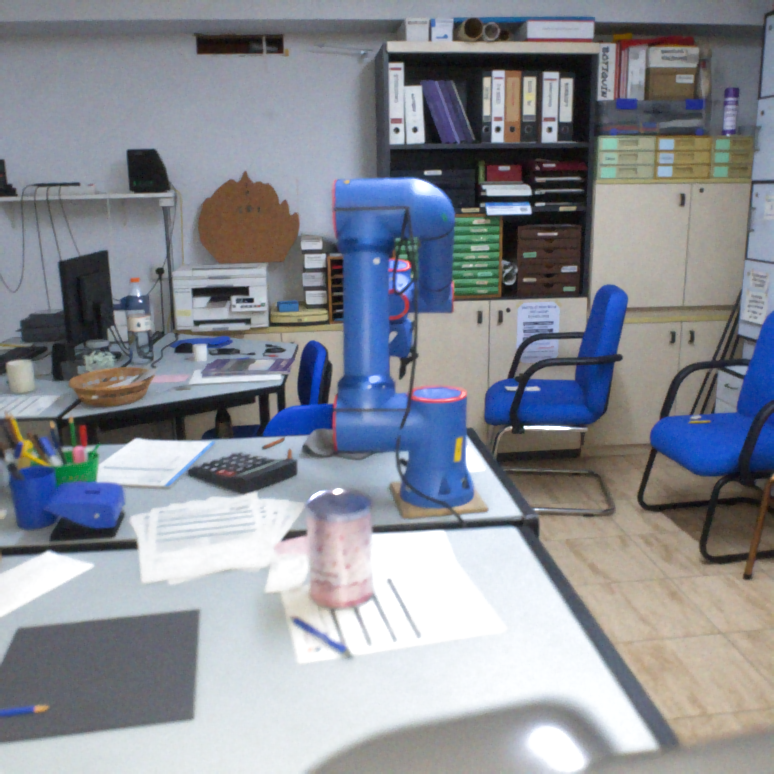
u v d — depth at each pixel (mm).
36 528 1457
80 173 3748
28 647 1066
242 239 3822
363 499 1185
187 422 3682
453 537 1399
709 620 2459
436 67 3786
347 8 3414
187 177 3806
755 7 3598
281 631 1107
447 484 1507
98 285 2925
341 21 3467
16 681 990
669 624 2443
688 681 2156
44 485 1450
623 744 866
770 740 274
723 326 3858
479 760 311
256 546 1367
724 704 2054
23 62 3602
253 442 1951
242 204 3817
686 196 3679
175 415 2440
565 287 3758
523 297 3731
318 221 3925
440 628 1107
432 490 1500
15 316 3875
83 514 1398
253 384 2541
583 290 3754
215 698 960
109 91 3674
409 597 1193
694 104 3597
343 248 1510
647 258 3731
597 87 3607
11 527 1468
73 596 1211
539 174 3940
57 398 2401
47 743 881
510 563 1297
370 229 1485
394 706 941
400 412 1487
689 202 3687
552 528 3158
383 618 1136
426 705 941
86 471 1576
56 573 1275
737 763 259
